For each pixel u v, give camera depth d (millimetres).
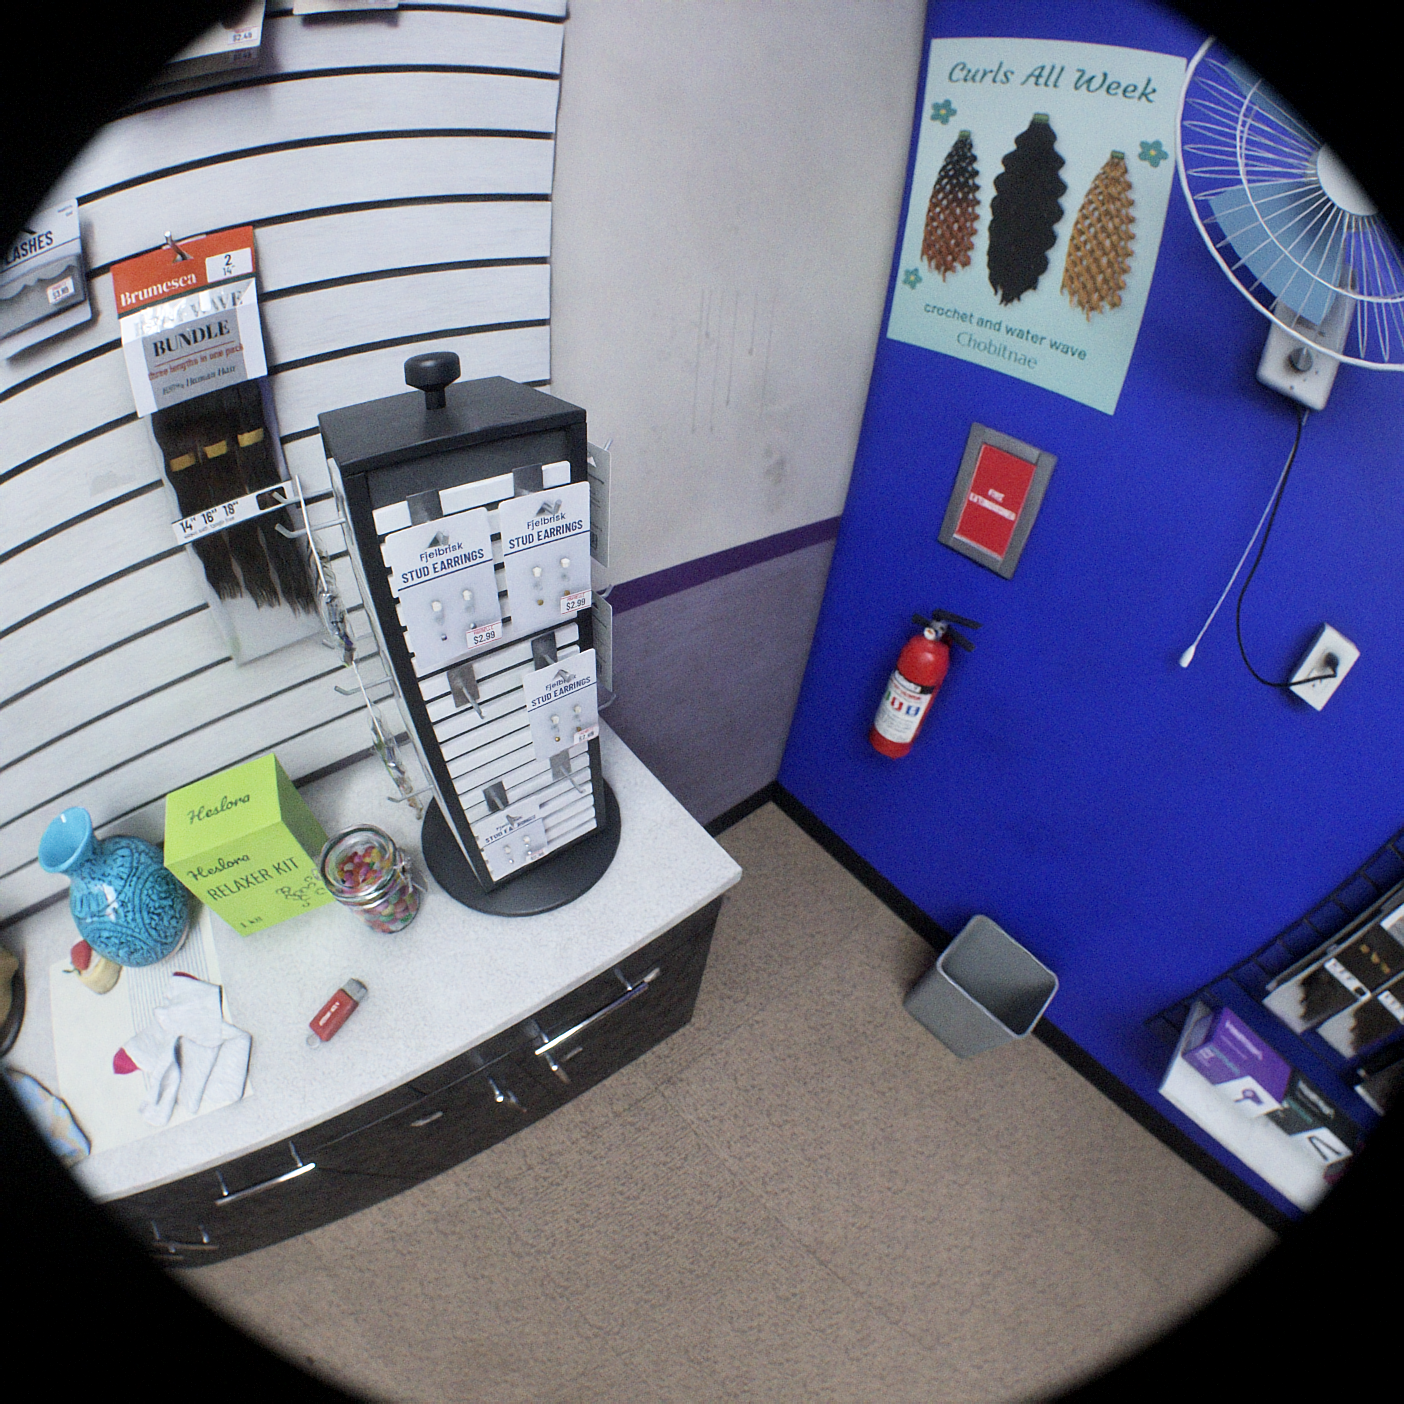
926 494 1035
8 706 314
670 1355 607
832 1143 1043
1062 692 947
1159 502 686
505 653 434
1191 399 580
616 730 1127
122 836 430
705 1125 1074
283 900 520
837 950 1469
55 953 376
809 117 579
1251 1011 686
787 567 1199
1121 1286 597
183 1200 309
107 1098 281
